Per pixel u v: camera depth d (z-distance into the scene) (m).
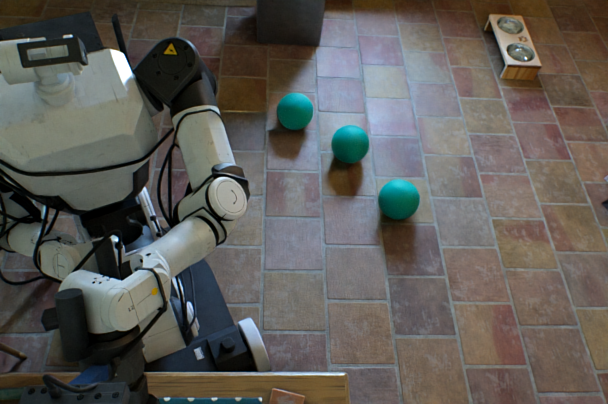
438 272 2.151
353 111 2.644
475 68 2.907
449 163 2.494
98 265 0.939
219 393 1.090
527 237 2.285
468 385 1.896
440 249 2.217
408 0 3.229
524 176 2.484
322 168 2.418
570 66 2.981
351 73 2.806
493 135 2.623
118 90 0.890
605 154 2.607
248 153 2.436
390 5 3.184
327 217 2.265
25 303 1.943
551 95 2.828
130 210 1.142
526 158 2.552
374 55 2.905
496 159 2.533
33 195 0.909
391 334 1.984
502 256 2.220
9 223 1.056
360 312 2.025
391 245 2.208
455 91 2.789
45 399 0.616
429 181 2.423
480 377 1.915
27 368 1.811
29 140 0.839
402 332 1.992
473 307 2.073
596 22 3.248
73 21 0.977
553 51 3.048
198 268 1.894
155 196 2.259
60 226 2.140
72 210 1.028
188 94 0.929
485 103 2.752
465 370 1.927
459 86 2.812
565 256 2.244
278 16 2.736
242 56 2.817
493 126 2.659
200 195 0.878
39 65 0.765
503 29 3.035
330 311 2.018
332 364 1.902
